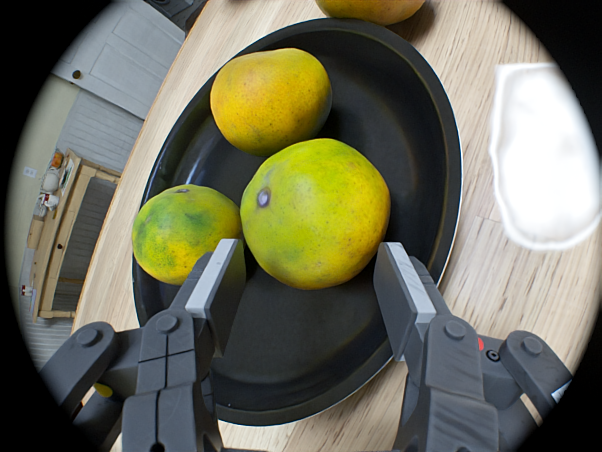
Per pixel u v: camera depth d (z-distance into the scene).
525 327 0.105
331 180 0.106
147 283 0.233
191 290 0.079
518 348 0.055
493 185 0.125
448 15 0.157
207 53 0.346
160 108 0.391
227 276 0.083
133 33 1.878
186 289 0.079
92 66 1.715
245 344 0.188
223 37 0.331
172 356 0.054
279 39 0.196
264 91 0.138
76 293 2.293
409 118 0.151
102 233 0.414
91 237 2.269
